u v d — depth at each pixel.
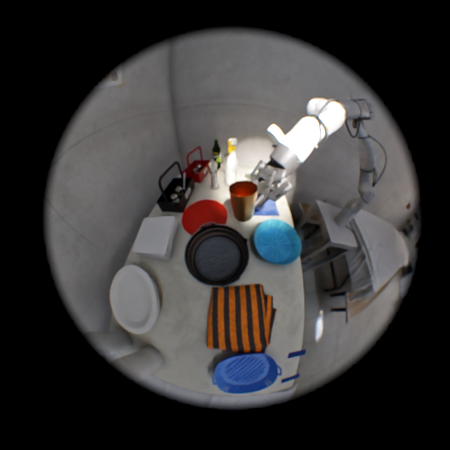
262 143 0.712
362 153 0.187
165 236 0.335
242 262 0.345
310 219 0.888
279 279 0.316
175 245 0.375
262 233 0.427
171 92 0.371
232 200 0.269
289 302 0.263
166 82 0.271
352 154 0.505
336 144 0.519
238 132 0.665
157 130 0.463
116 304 0.145
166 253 0.317
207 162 0.712
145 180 0.512
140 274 0.228
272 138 0.212
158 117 0.414
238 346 0.164
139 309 0.169
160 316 0.208
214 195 0.559
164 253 0.297
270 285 0.304
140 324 0.137
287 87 0.316
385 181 0.432
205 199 0.537
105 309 0.159
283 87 0.325
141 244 0.303
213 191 0.579
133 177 0.412
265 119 0.553
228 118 0.581
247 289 0.291
